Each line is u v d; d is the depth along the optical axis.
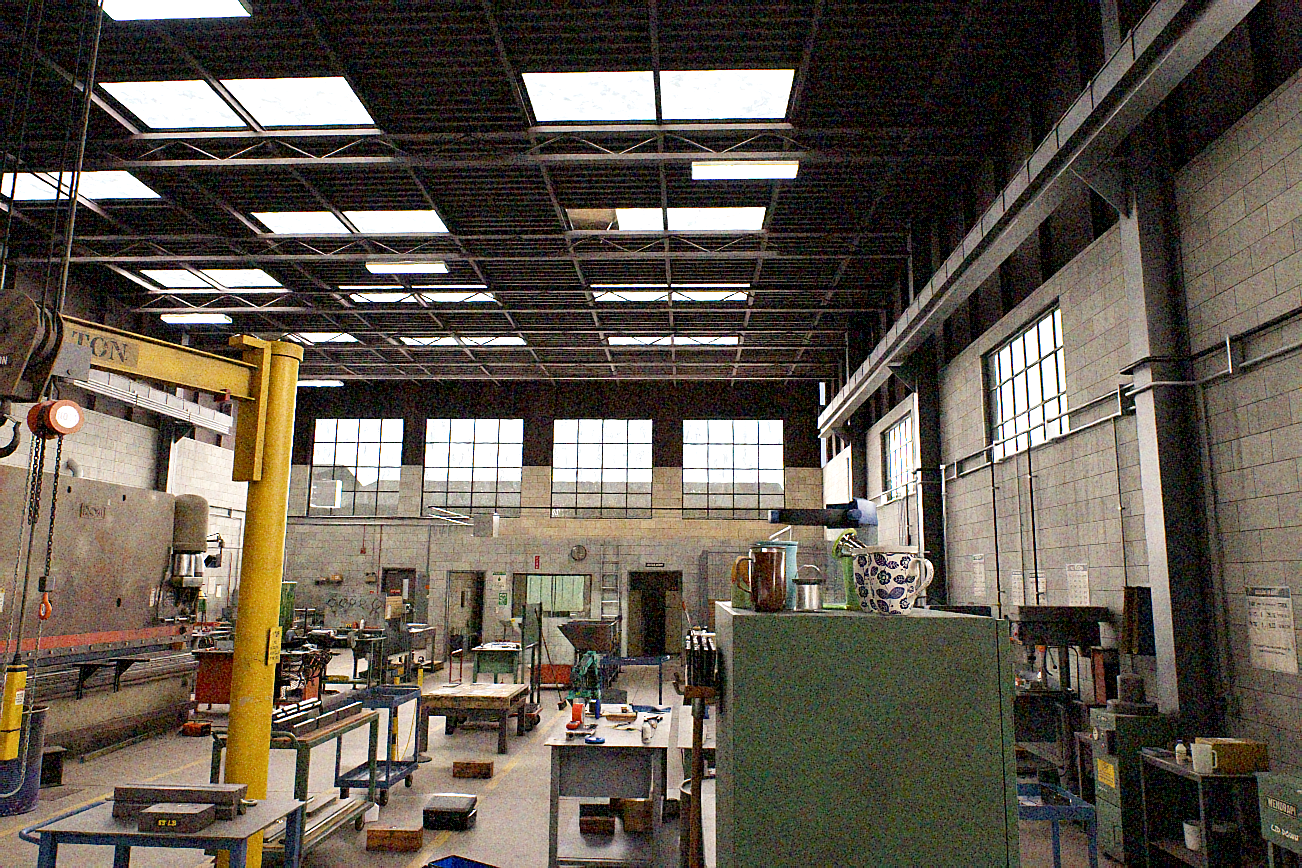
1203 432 6.153
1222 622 5.863
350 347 18.886
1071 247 8.622
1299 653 5.155
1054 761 8.630
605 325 18.940
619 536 23.640
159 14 7.379
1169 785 5.815
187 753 9.208
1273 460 5.403
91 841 3.684
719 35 8.854
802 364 21.370
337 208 13.024
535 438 24.335
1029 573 9.298
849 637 1.459
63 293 4.262
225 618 20.032
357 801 6.559
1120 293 7.354
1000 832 1.398
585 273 15.726
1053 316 8.948
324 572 23.839
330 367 23.018
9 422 14.506
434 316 18.008
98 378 15.703
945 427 12.385
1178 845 5.514
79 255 15.042
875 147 11.043
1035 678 8.863
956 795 1.410
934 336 12.902
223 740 5.509
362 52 9.198
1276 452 5.376
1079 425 8.129
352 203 12.877
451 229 13.490
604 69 9.474
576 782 5.404
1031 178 7.492
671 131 10.323
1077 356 8.174
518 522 23.827
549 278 16.117
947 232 12.777
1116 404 7.422
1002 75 9.478
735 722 1.445
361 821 6.516
